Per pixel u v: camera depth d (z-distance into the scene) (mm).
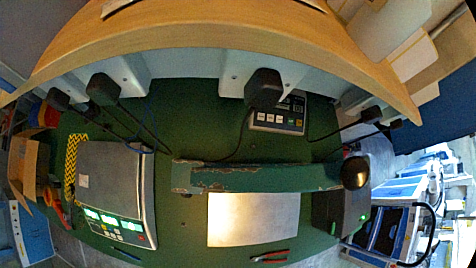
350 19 86
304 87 193
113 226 294
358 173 115
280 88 110
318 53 66
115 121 445
